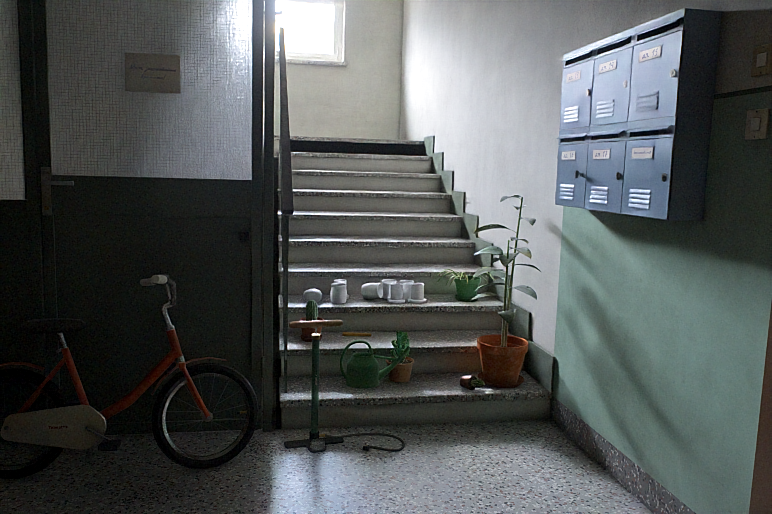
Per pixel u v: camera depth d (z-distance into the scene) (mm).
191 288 2732
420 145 5653
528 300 3366
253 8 2616
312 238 4147
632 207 2176
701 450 2008
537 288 3253
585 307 2755
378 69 6689
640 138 2131
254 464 2539
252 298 2768
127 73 2580
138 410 2762
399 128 6805
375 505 2257
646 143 2097
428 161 5368
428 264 4135
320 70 6594
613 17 2544
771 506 1709
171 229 2687
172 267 2708
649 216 2078
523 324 3394
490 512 2233
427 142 5519
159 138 2632
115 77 2575
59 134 2568
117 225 2650
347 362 3219
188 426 2793
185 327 2749
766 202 1751
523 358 3128
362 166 5282
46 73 2520
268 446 2705
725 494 1900
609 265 2562
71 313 2665
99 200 2613
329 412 2913
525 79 3425
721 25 1931
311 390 2717
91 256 2649
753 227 1797
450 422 3017
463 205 4478
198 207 2681
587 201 2487
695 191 1989
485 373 3147
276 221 6718
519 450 2738
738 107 1858
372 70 6680
